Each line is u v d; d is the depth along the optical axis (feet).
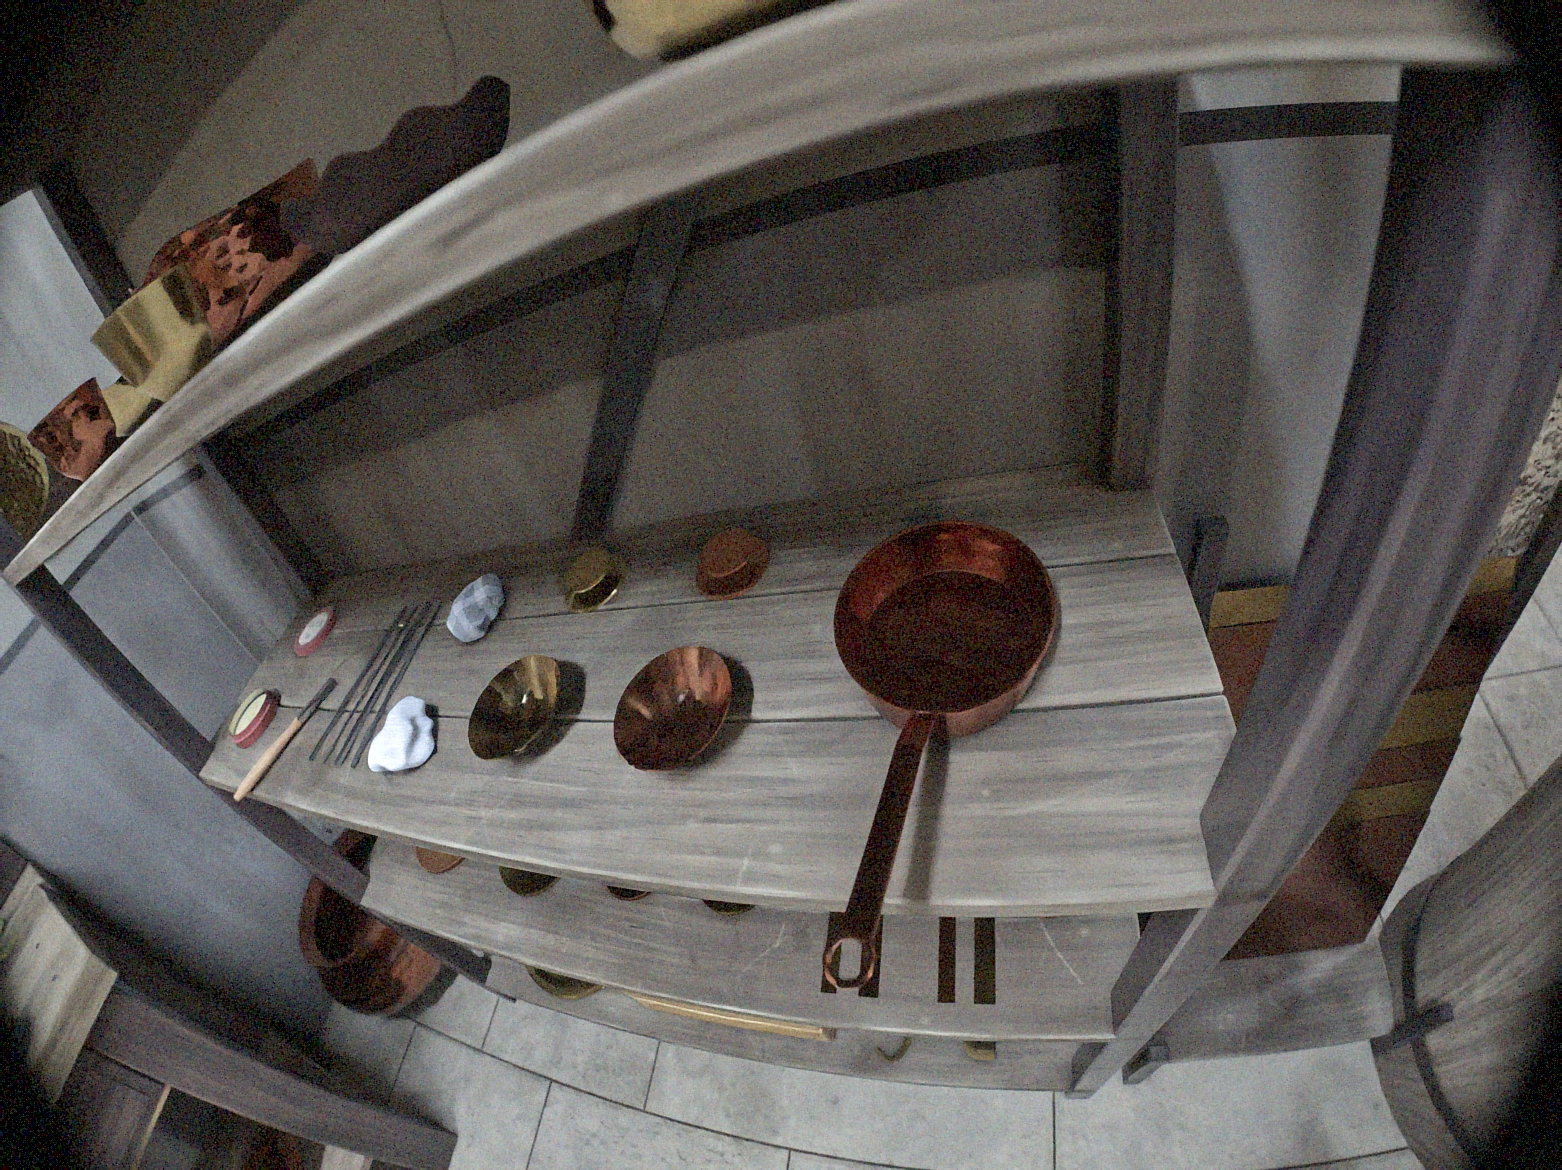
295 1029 3.857
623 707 1.538
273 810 2.515
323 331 0.516
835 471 1.963
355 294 0.484
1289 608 0.646
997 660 1.377
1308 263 1.222
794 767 1.374
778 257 1.559
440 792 1.654
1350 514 0.497
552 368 1.907
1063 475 1.727
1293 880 2.308
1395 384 0.401
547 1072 3.570
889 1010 1.954
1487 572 1.482
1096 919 1.917
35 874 2.122
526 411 2.037
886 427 1.824
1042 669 1.331
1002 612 1.463
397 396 2.094
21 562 1.253
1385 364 0.411
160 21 1.222
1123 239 1.205
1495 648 1.610
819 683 1.513
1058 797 1.128
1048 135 1.232
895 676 1.442
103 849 2.740
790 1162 2.902
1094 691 1.249
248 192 1.614
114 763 2.903
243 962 3.570
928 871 1.121
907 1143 2.803
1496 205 0.252
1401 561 0.438
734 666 1.640
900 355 1.669
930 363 1.666
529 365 1.914
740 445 1.969
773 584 1.809
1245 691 1.973
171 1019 1.897
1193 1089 2.473
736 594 1.821
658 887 1.304
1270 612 1.815
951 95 0.325
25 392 2.411
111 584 2.993
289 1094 2.356
